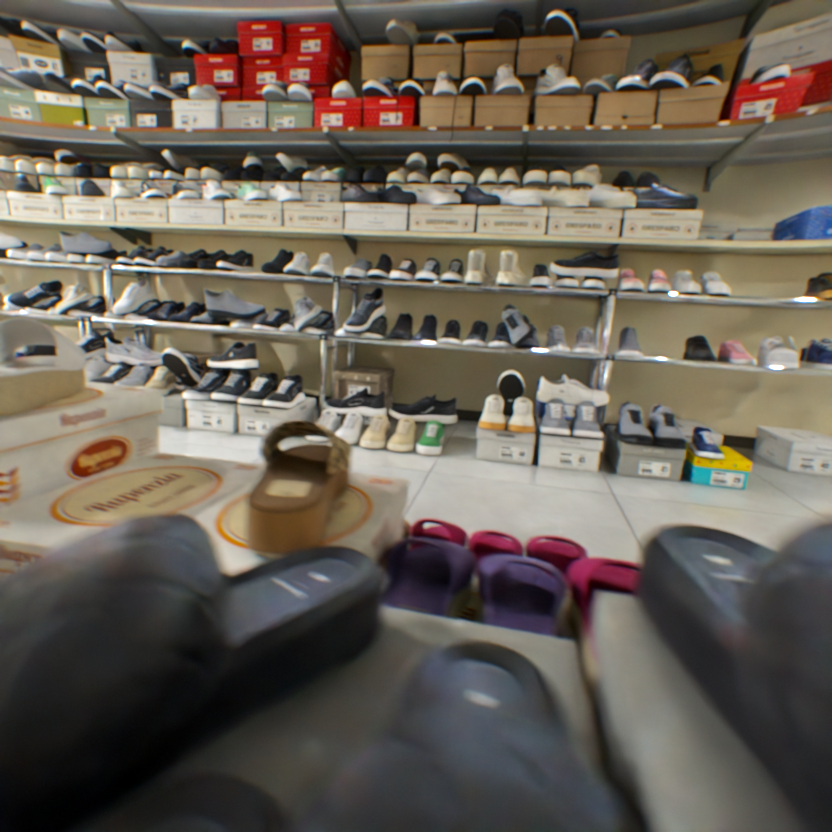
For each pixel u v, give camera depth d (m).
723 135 2.373
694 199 2.224
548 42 2.520
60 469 0.648
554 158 2.801
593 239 2.338
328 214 2.555
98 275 3.122
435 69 2.663
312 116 2.657
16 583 0.235
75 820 0.205
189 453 1.936
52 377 0.671
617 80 2.533
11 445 0.578
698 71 2.584
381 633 0.363
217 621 0.246
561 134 2.449
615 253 2.535
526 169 3.004
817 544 0.205
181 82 2.965
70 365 0.713
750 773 0.227
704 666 0.254
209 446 2.042
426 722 0.151
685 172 2.858
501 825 0.123
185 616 0.231
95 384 0.818
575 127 2.375
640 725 0.241
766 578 0.209
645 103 2.323
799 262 2.391
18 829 0.187
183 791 0.190
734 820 0.207
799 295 2.411
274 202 2.593
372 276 2.496
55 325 3.238
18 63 3.141
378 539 0.567
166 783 0.191
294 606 0.313
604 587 0.621
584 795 0.133
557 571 0.563
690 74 2.380
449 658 0.270
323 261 2.567
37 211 2.873
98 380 2.330
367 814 0.127
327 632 0.305
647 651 0.295
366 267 2.571
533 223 2.374
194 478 0.689
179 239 2.980
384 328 2.563
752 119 2.243
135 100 2.794
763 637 0.194
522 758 0.138
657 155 2.671
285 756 0.260
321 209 2.554
